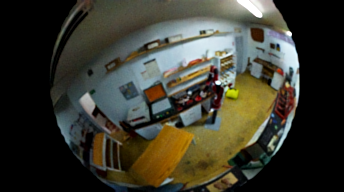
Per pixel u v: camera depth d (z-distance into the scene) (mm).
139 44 1438
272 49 1150
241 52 2771
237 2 421
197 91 2038
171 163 707
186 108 1670
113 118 1898
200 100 1742
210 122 1932
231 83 2670
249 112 1547
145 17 823
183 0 573
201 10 1013
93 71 1213
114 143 1526
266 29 1072
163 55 1706
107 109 1713
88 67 1107
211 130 1717
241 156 635
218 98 1300
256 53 2320
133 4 387
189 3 676
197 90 2071
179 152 865
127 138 1717
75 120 787
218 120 1880
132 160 1213
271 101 1166
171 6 701
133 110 1642
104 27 465
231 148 1018
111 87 1555
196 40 1791
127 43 1336
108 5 212
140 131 1538
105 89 1505
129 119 1422
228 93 2235
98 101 1516
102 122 2440
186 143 982
